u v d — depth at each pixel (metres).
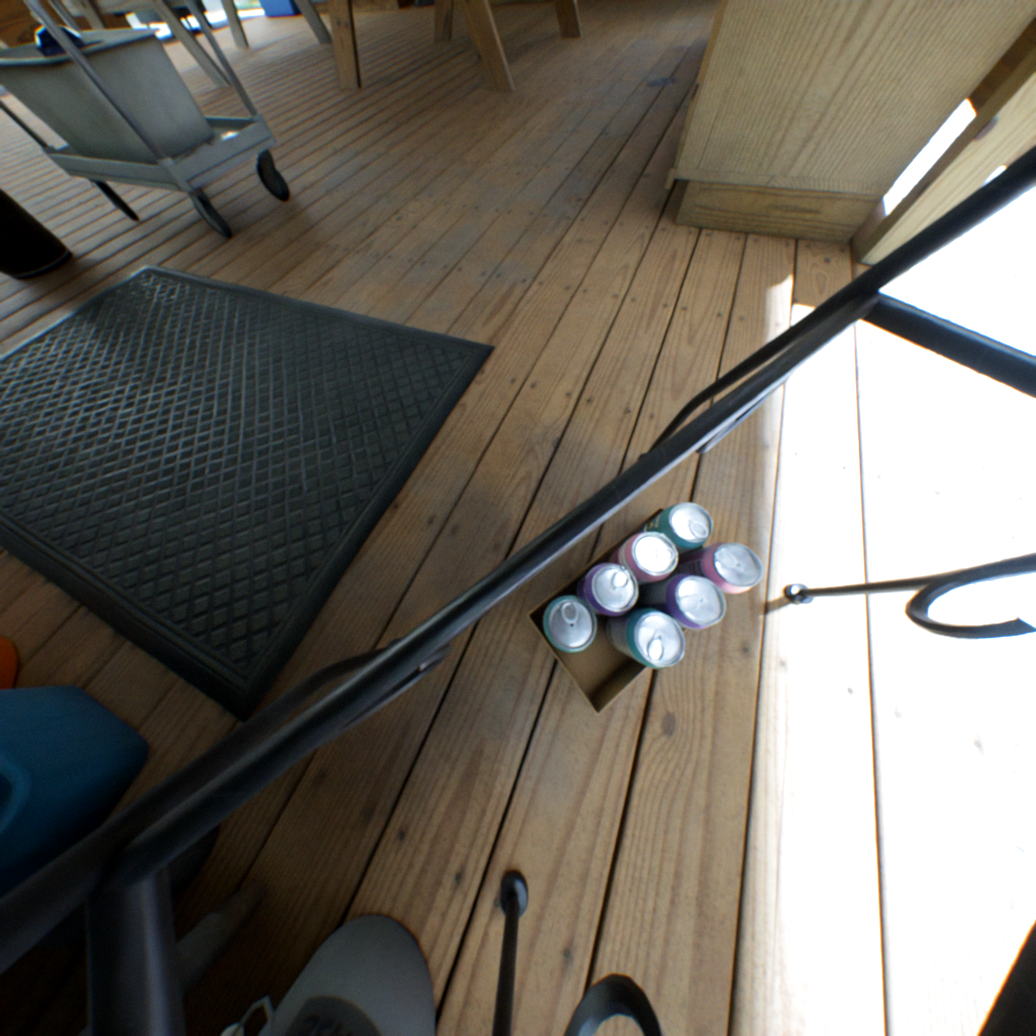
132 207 1.121
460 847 0.305
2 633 0.437
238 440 0.562
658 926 0.273
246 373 0.646
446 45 1.983
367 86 1.654
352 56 1.540
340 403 0.586
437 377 0.599
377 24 2.527
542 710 0.352
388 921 0.282
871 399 0.511
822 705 0.335
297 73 1.919
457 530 0.458
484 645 0.385
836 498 0.439
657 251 0.751
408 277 0.778
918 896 0.270
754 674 0.351
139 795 0.342
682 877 0.285
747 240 0.746
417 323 0.691
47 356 0.725
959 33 0.465
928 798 0.297
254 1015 0.267
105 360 0.702
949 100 0.513
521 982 0.265
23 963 0.291
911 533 0.410
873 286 0.146
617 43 1.689
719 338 0.600
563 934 0.275
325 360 0.646
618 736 0.335
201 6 3.038
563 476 0.487
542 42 1.824
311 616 0.411
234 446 0.556
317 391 0.606
